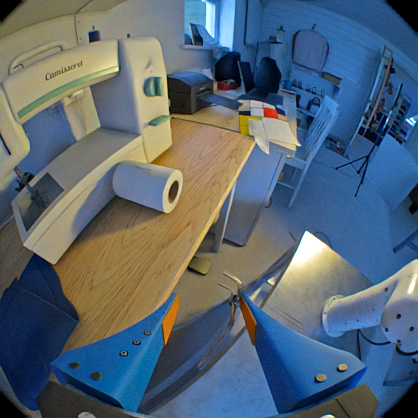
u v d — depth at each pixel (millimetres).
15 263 186
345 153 1899
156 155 364
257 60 1972
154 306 191
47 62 84
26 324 112
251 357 265
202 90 579
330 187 1458
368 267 885
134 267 224
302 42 1279
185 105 558
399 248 853
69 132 397
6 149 91
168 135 369
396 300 94
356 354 202
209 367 259
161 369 572
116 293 197
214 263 985
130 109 252
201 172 355
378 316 146
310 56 1391
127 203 298
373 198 1406
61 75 114
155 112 295
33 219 163
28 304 137
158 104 290
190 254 244
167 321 93
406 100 1147
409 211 1298
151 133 315
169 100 569
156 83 237
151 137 321
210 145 426
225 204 652
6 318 96
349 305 238
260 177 614
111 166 261
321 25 956
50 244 185
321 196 1367
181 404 183
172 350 652
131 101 238
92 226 263
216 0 690
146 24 390
